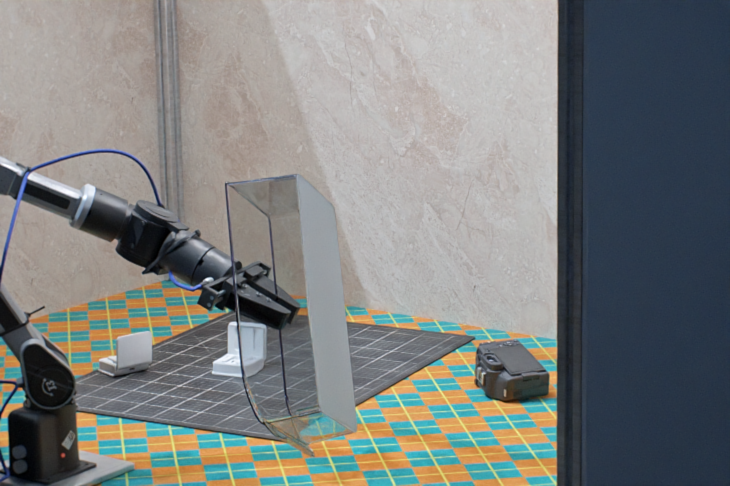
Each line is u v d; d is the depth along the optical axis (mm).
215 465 2680
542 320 3277
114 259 3599
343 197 3471
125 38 3559
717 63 2193
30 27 3373
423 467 2659
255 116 3554
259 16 3508
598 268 2032
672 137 2128
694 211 2188
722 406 2297
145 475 2645
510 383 2917
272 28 3496
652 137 2093
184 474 2646
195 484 2607
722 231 2248
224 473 2648
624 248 2071
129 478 2634
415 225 3392
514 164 3255
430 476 2623
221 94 3590
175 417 2880
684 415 2222
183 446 2760
